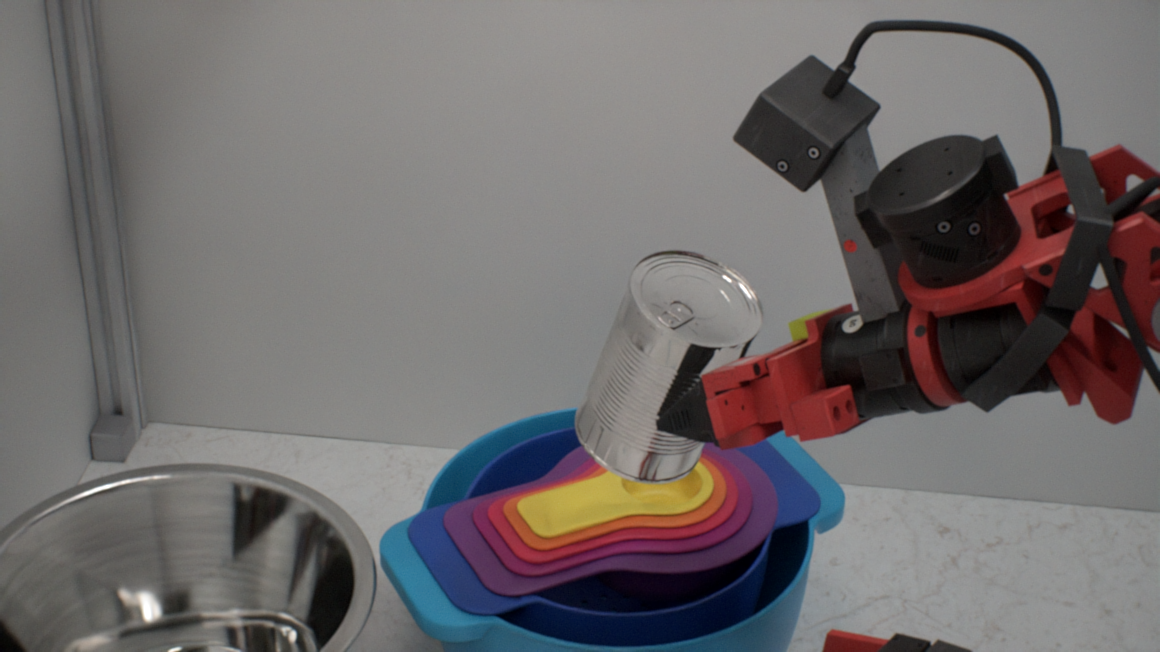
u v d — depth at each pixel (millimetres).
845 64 960
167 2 1412
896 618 1426
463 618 1205
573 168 1443
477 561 1242
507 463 1354
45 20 1397
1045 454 1525
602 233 1469
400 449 1593
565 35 1387
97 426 1566
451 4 1385
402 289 1518
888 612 1431
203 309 1552
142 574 1355
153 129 1470
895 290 980
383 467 1572
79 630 1332
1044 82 999
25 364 1413
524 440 1398
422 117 1436
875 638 903
